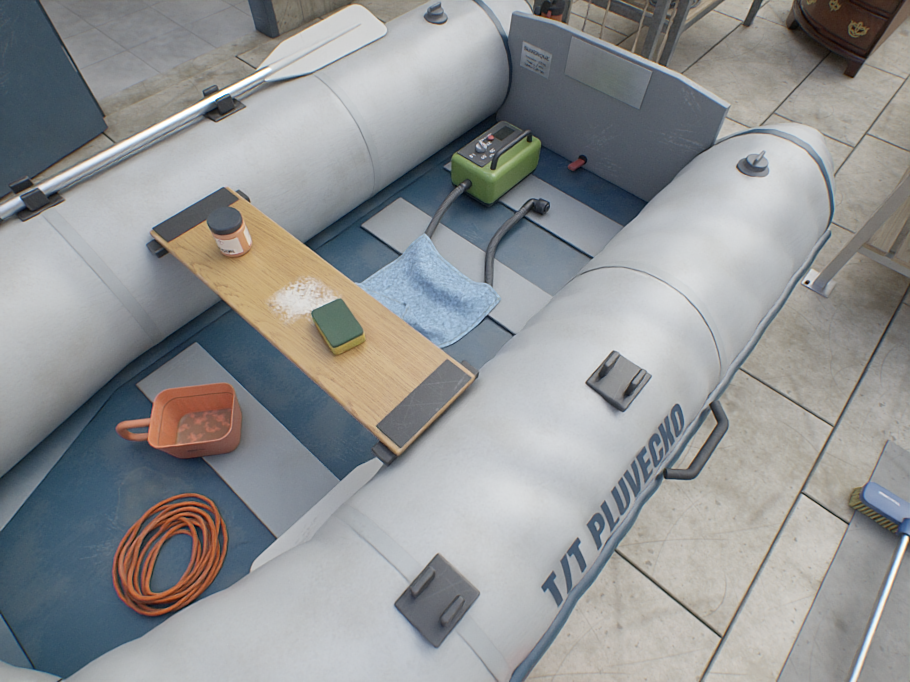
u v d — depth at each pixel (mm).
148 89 2612
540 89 1712
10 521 1121
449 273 1506
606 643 1352
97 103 2427
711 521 1526
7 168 2133
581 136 1719
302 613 723
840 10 2733
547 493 838
